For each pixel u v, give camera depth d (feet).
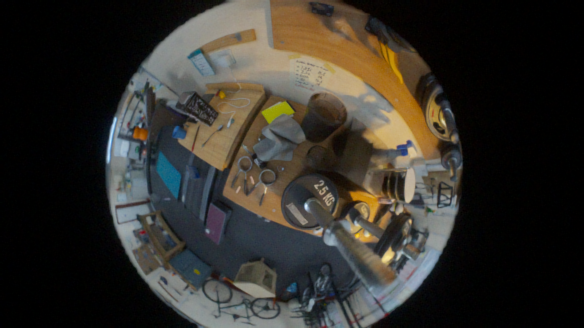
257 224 3.987
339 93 0.881
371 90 0.550
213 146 1.191
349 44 0.199
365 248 0.173
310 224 0.840
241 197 1.231
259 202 1.228
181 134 1.080
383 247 0.266
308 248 3.923
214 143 1.193
